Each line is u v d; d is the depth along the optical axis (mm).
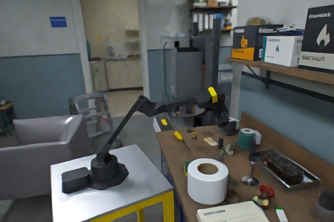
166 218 1015
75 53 3828
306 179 938
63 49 3771
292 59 847
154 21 3901
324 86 899
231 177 974
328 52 692
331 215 717
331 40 679
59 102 4052
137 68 6213
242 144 1209
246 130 1228
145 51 4032
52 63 3811
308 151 1003
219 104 929
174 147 1249
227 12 4092
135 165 1141
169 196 974
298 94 1038
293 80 1060
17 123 2213
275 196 854
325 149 924
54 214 843
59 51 3769
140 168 1114
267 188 898
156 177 1039
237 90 1596
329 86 877
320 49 718
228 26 4004
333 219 722
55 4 3531
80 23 3685
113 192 950
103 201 900
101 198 917
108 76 6133
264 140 1292
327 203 717
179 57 1590
